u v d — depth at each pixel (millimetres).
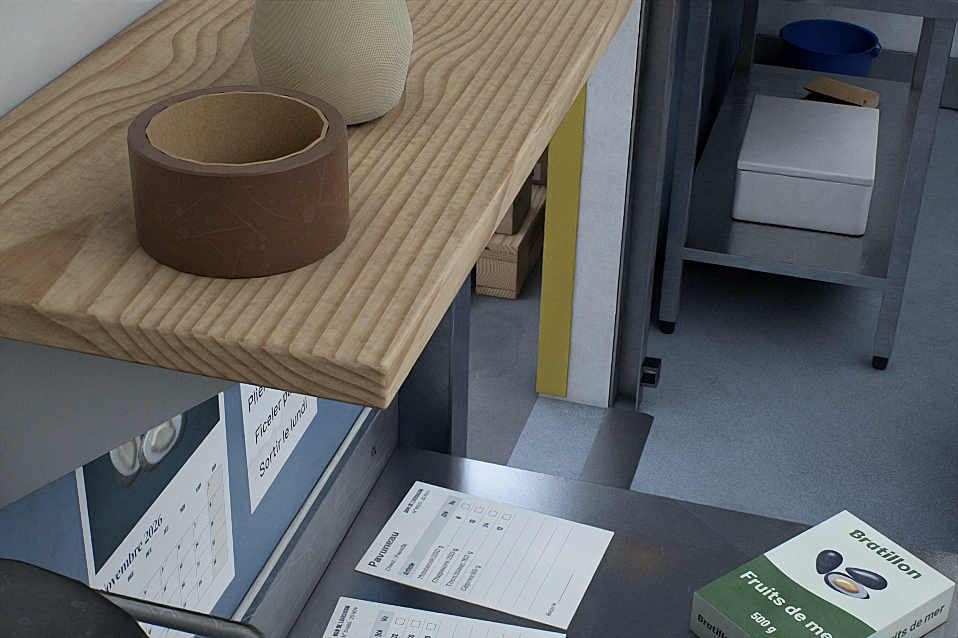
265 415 1251
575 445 3104
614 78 2844
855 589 1359
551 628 1372
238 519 1234
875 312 3585
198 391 751
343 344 614
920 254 3833
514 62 875
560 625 1373
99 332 633
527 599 1402
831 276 3287
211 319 628
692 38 3109
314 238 663
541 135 809
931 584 1367
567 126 2915
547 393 3239
